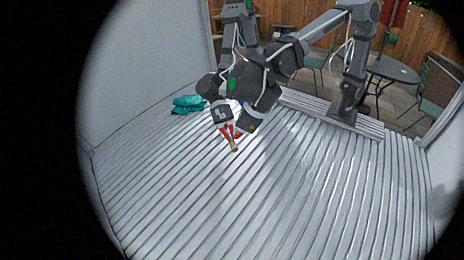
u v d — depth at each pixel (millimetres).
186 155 470
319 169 455
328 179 416
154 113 627
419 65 2778
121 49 435
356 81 462
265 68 245
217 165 450
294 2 3512
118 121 530
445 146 365
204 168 444
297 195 381
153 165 420
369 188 387
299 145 527
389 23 1124
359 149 499
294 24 3935
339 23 267
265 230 312
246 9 414
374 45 3184
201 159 460
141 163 423
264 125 582
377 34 2982
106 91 438
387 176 412
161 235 271
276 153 485
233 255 265
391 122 1722
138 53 510
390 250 251
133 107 583
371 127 546
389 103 2076
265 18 4223
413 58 2785
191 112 636
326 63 3205
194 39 740
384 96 2234
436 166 378
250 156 474
